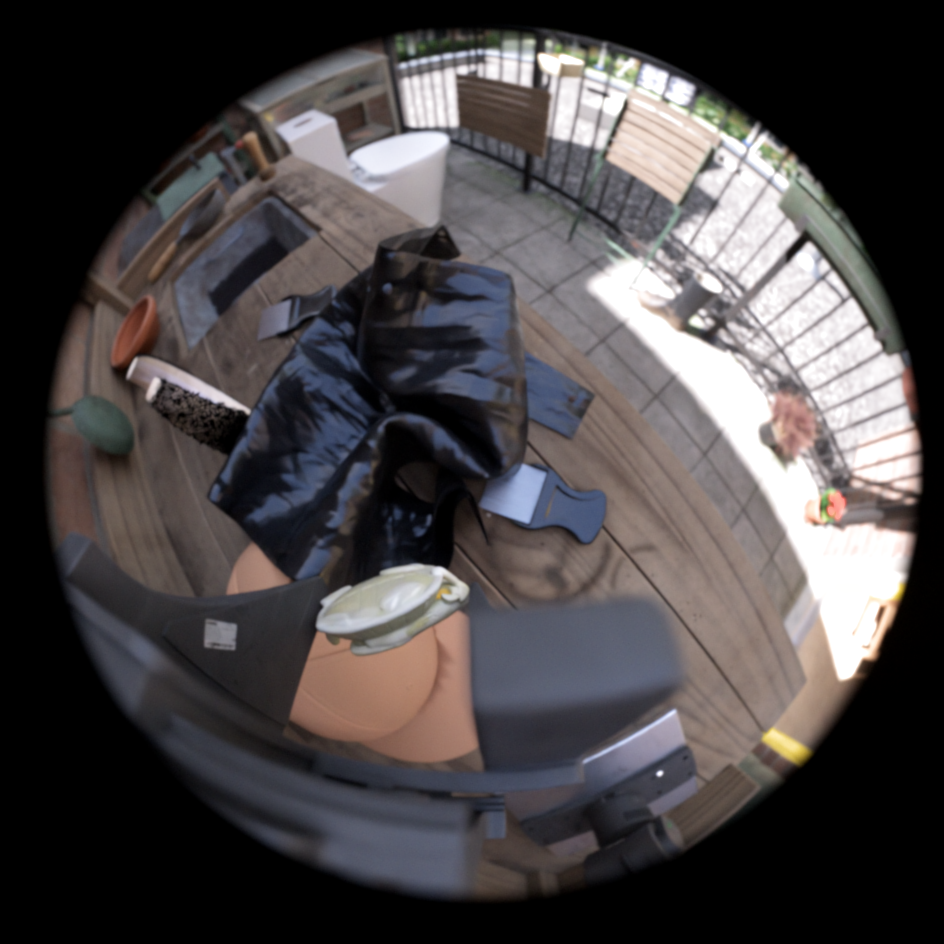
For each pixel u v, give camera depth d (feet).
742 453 3.862
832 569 3.295
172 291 1.183
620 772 0.721
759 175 4.959
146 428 0.993
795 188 1.094
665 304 3.959
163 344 1.069
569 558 0.902
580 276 4.329
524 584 0.892
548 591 0.888
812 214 1.140
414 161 2.971
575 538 0.894
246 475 0.709
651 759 0.724
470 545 0.912
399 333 0.665
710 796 0.614
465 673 0.814
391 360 0.705
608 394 0.979
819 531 3.614
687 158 2.039
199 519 0.925
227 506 0.677
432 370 0.701
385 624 0.360
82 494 0.566
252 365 1.018
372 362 0.697
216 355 1.035
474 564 0.941
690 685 0.815
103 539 0.610
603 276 4.335
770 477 3.792
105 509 0.610
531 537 0.914
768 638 0.823
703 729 0.772
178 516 0.927
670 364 4.084
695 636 0.849
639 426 0.962
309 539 0.577
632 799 0.611
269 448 0.756
